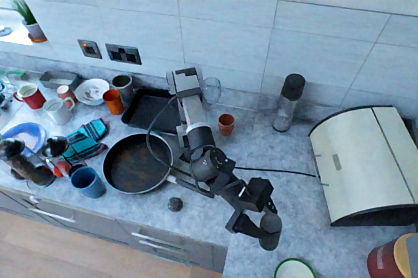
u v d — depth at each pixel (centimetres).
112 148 102.3
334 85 97.8
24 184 98.3
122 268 163.8
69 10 100.4
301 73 97.3
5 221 181.9
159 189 96.5
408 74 86.6
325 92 101.4
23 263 166.0
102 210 92.2
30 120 116.5
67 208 111.6
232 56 99.0
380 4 72.9
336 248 83.6
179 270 162.7
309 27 82.6
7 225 180.2
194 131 59.8
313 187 96.0
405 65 84.4
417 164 80.0
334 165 90.6
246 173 99.8
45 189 97.1
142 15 94.2
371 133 87.9
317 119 112.4
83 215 114.7
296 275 78.9
